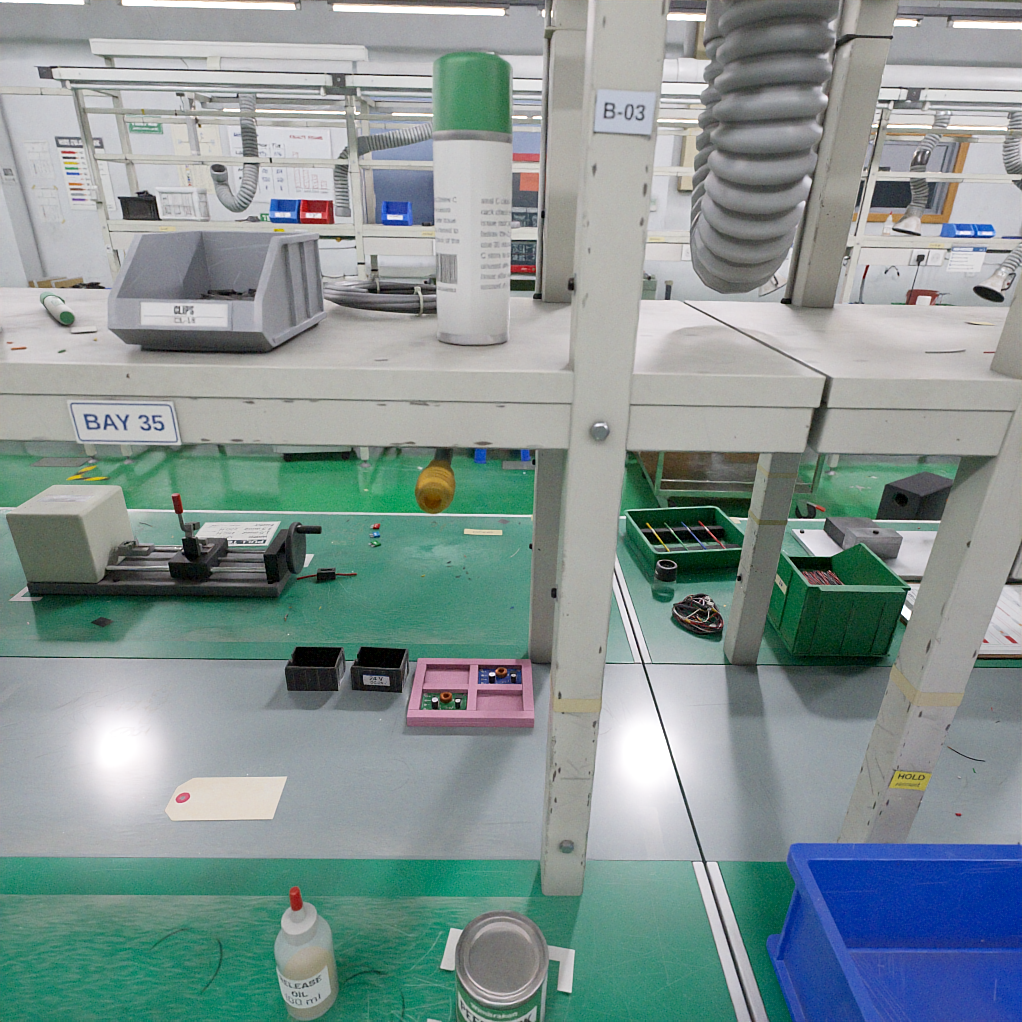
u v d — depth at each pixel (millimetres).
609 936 615
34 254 6235
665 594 1168
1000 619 1108
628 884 663
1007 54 5697
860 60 675
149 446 4222
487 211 476
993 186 6124
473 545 1323
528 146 5996
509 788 771
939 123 3680
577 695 547
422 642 1025
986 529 486
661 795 766
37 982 569
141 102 5789
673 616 1105
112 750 812
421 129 3611
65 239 6244
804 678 965
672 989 574
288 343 509
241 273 585
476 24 5575
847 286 3844
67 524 1071
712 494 3307
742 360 485
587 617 515
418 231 3704
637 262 407
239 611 1092
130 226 3680
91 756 802
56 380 436
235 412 447
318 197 6102
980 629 523
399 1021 547
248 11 5525
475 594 1155
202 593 1128
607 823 729
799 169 507
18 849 686
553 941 609
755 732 862
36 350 467
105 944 599
